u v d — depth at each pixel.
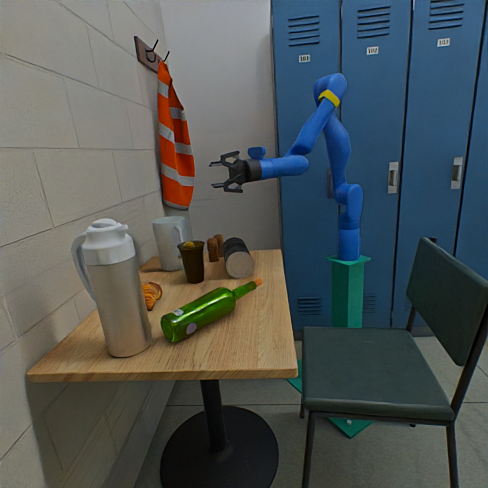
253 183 2.086
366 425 1.302
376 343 1.087
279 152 1.579
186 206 1.689
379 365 0.979
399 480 1.092
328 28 1.399
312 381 0.937
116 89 1.202
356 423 1.315
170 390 1.595
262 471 1.152
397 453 1.187
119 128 1.208
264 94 1.913
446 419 0.809
